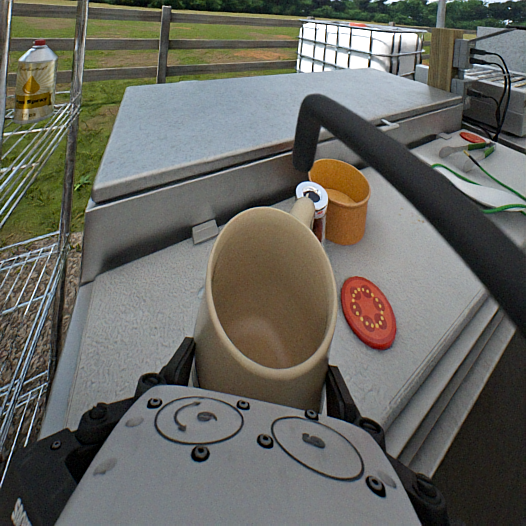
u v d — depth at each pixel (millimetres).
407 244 381
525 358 354
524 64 1356
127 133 441
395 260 355
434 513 77
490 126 948
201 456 62
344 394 109
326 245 369
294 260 184
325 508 55
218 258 161
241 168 417
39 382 716
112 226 323
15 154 1695
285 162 464
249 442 68
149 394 86
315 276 166
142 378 105
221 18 3191
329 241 376
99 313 268
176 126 480
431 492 81
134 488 55
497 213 460
